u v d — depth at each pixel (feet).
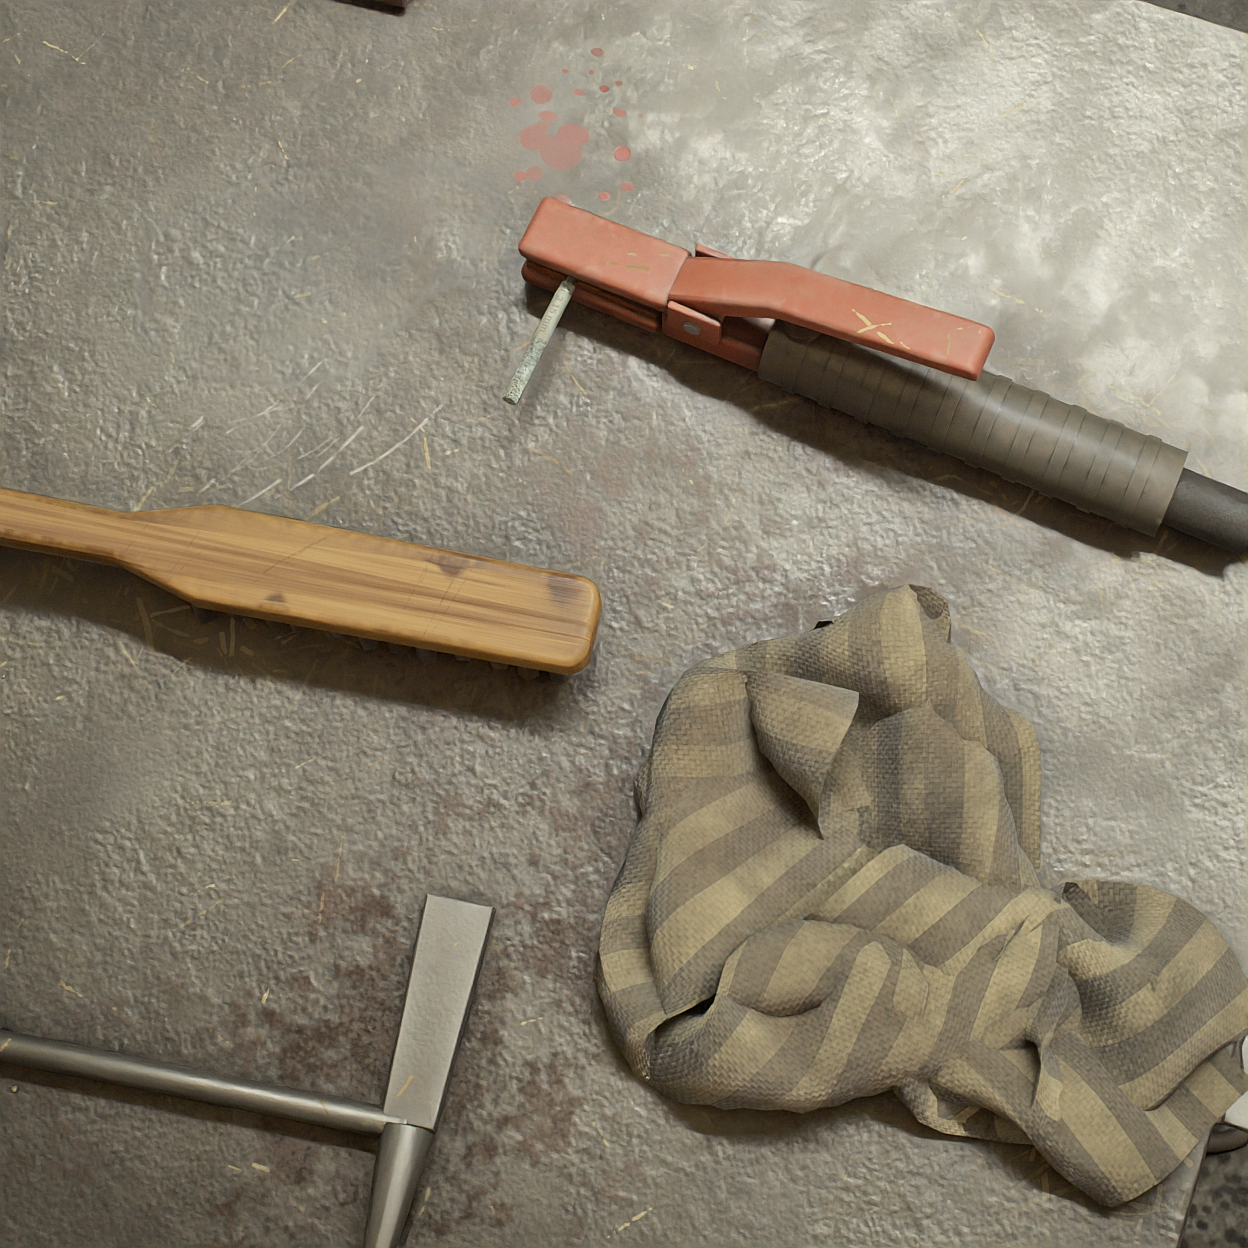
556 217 3.185
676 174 3.308
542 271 3.219
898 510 3.180
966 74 3.349
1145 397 3.222
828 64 3.353
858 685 3.045
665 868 2.971
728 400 3.221
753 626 3.138
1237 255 3.277
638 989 2.946
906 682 3.033
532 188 3.303
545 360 3.236
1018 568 3.159
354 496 3.184
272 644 3.131
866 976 2.915
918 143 3.321
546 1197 2.945
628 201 3.298
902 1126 2.968
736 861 2.980
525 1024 3.001
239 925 3.033
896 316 3.026
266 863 3.054
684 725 3.031
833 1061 2.904
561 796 3.078
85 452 3.200
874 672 3.031
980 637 3.134
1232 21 6.260
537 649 3.002
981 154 3.317
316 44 3.361
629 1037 2.927
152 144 3.320
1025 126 3.328
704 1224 2.937
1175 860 3.056
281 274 3.268
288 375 3.230
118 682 3.117
